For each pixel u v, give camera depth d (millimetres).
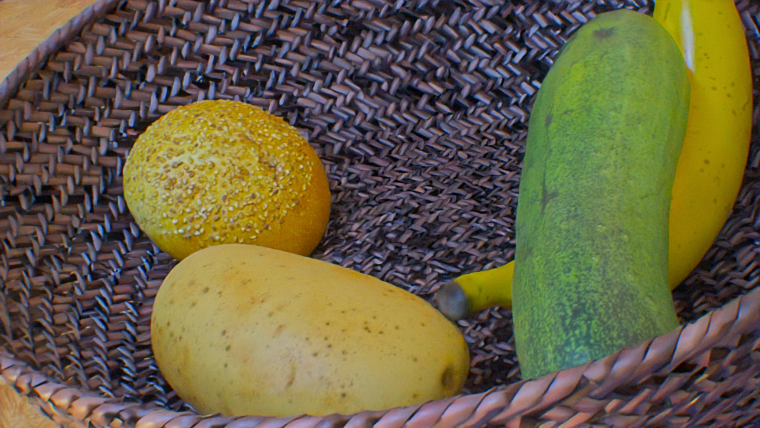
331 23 468
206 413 321
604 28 343
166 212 389
